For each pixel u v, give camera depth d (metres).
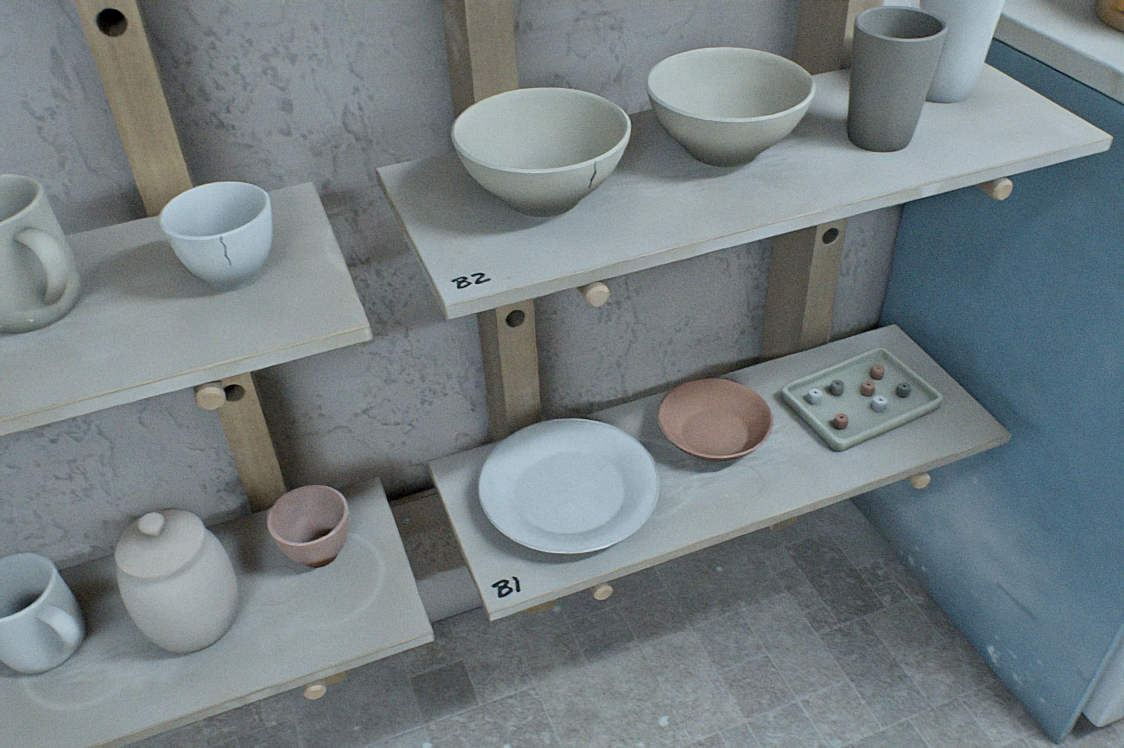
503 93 0.908
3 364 0.749
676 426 1.228
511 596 1.059
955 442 1.209
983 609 1.478
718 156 0.910
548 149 0.924
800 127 0.992
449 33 0.983
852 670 1.505
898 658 1.518
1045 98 1.025
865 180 0.911
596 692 1.494
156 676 0.997
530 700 1.488
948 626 1.558
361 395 1.275
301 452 1.294
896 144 0.942
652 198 0.899
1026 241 1.198
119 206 1.013
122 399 0.729
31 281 0.748
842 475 1.174
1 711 0.972
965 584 1.505
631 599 1.624
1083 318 1.144
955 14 0.954
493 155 0.905
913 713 1.446
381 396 1.288
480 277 0.814
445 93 1.072
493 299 0.801
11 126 0.929
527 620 1.600
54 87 0.923
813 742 1.418
